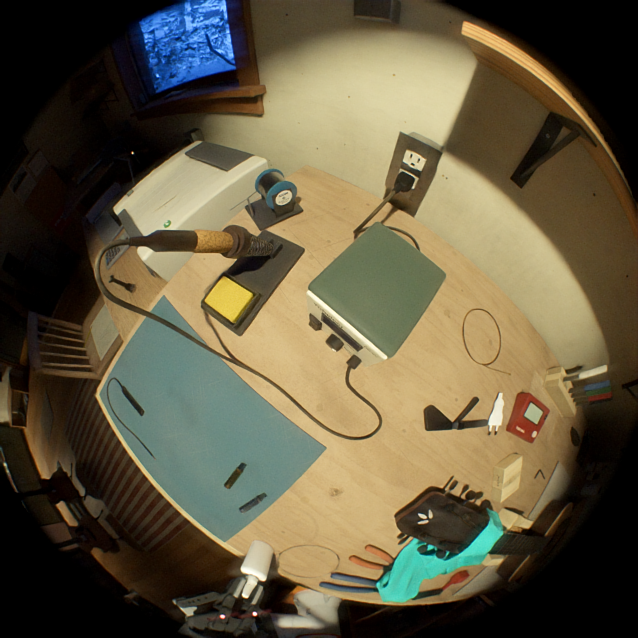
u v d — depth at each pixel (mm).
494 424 234
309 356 290
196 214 357
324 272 219
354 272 218
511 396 257
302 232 353
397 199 371
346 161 366
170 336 296
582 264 130
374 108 224
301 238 349
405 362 285
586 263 121
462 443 242
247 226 361
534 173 127
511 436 233
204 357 287
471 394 265
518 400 243
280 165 490
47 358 1124
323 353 291
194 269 335
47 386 1018
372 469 240
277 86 255
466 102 123
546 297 241
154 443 242
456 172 236
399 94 176
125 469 895
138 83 309
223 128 449
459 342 292
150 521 759
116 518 681
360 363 286
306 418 265
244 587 92
